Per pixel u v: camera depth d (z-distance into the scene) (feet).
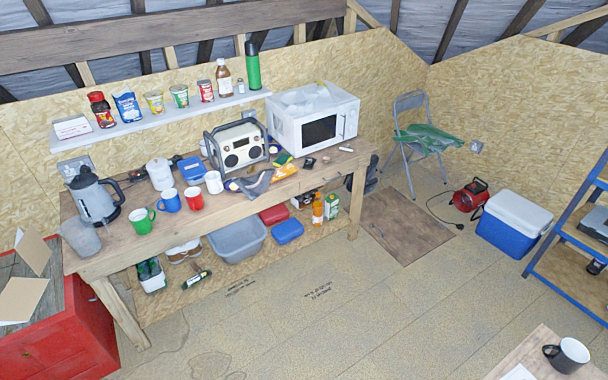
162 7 5.793
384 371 5.938
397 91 9.083
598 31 7.139
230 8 5.668
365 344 6.318
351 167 6.573
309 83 7.350
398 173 10.472
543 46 6.698
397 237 8.397
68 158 5.523
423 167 10.699
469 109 8.596
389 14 7.891
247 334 6.505
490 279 7.394
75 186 4.674
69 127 4.873
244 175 5.987
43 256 5.214
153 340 6.441
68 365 5.089
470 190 8.525
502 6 6.878
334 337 6.432
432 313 6.786
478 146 8.585
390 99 9.104
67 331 4.734
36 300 4.741
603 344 6.247
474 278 7.420
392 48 8.130
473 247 8.108
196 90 6.071
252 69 5.936
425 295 7.108
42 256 5.191
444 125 9.443
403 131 9.308
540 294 7.084
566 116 6.771
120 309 5.410
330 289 7.257
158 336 6.501
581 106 6.494
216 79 5.779
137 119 5.335
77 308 4.768
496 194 7.972
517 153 7.907
